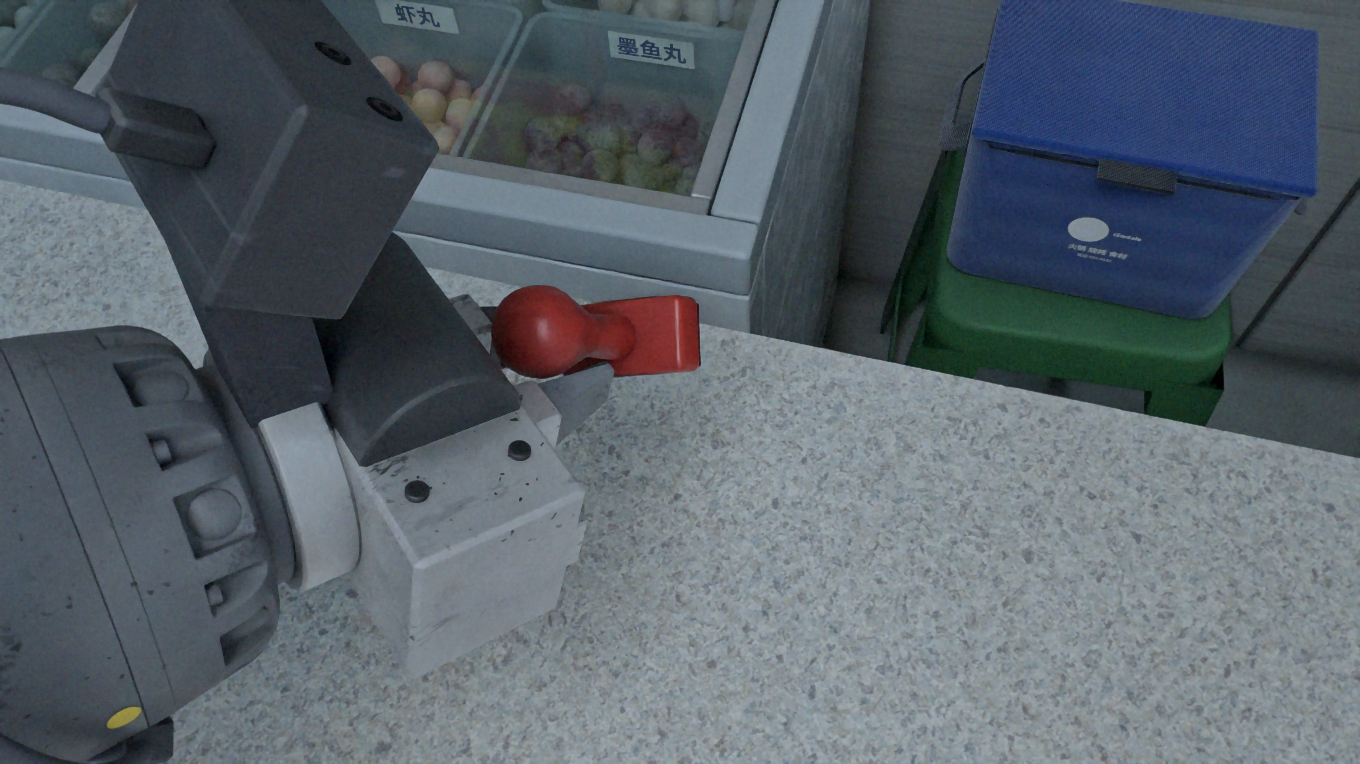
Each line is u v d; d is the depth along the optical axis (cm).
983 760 42.9
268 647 46.9
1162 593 46.0
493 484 26.9
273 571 25.8
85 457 22.7
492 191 61.4
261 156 18.6
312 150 18.7
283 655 46.7
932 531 48.1
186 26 20.4
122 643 22.9
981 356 104.0
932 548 47.6
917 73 121.7
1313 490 48.1
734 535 48.5
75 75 84.3
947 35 116.1
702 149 85.9
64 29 91.9
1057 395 147.2
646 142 81.1
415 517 25.7
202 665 24.9
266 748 44.7
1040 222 93.9
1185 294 96.5
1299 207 89.2
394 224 21.1
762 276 65.3
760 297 66.4
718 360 53.3
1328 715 43.1
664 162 82.3
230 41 19.4
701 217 59.6
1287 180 82.4
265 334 23.9
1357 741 42.5
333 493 26.7
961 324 101.6
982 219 95.8
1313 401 144.6
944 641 45.5
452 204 61.3
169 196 20.5
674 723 44.3
